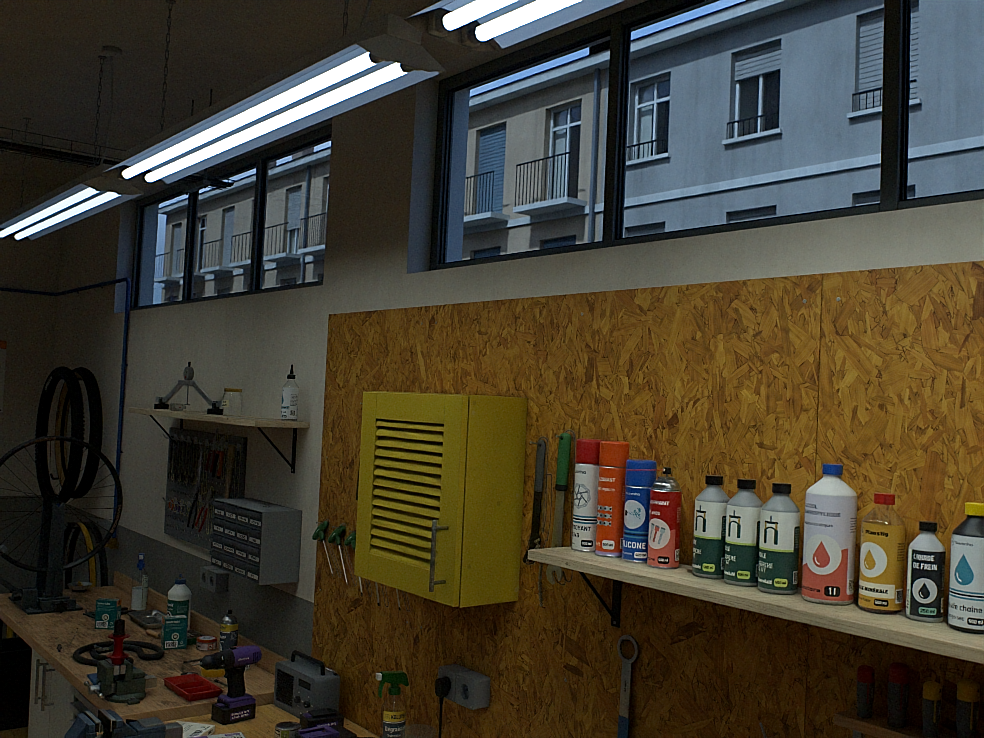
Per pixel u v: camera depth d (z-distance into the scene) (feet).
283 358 11.280
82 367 16.782
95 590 14.854
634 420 6.948
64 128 14.472
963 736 4.855
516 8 5.503
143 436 14.785
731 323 6.333
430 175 9.541
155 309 14.697
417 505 7.904
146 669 10.836
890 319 5.468
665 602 6.625
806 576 5.403
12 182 18.545
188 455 13.211
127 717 9.303
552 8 5.165
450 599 7.431
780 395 6.010
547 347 7.717
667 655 6.582
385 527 8.270
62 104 13.217
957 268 5.182
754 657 6.039
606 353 7.205
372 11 9.580
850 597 5.331
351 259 10.199
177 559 13.450
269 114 7.893
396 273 9.507
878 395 5.499
